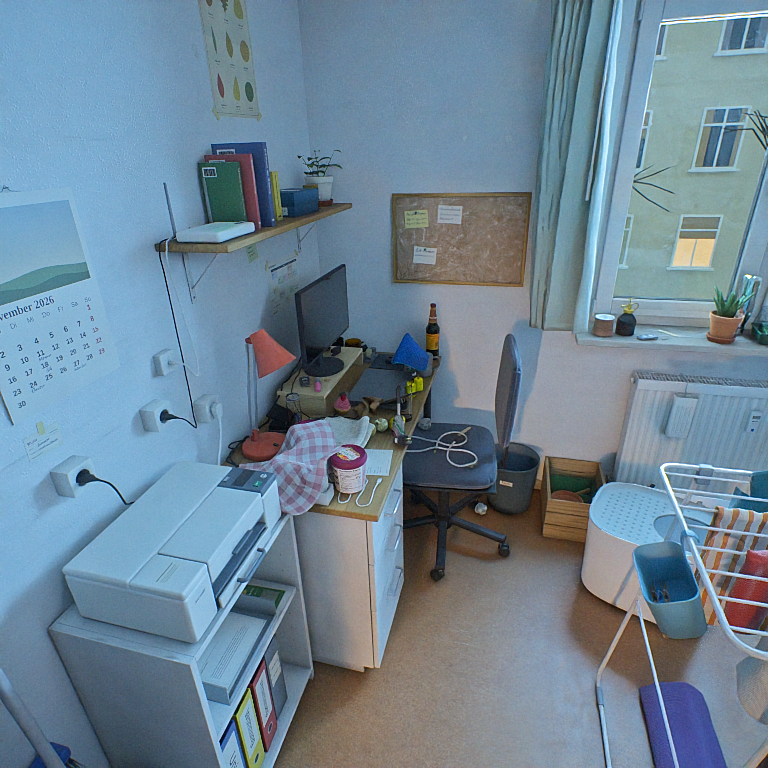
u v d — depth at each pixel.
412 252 2.293
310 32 2.029
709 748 1.463
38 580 1.069
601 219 2.047
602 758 1.495
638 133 2.006
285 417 1.851
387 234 2.299
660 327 2.280
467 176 2.107
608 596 1.956
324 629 1.700
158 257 1.343
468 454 2.099
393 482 1.683
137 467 1.333
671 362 2.217
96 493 1.204
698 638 1.844
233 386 1.770
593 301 2.323
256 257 1.846
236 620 1.378
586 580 2.023
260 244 1.870
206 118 1.493
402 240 2.281
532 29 1.839
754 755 0.877
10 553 1.002
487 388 2.499
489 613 1.969
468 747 1.533
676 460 2.270
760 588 1.010
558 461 2.548
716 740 1.484
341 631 1.681
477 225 2.169
